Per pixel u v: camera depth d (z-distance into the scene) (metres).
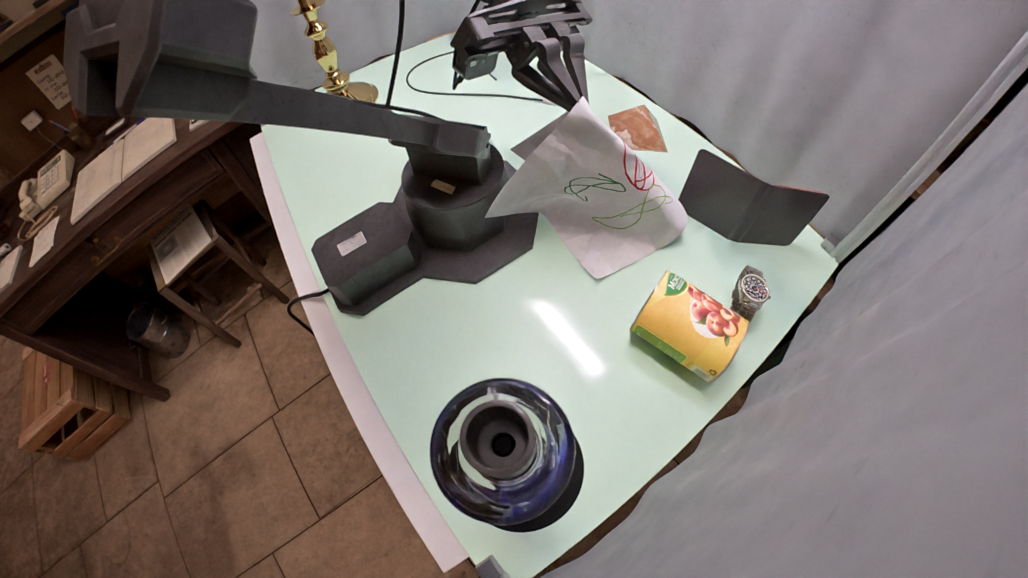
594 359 0.399
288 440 1.134
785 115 0.441
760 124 0.485
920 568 0.051
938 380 0.098
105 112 0.094
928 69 0.258
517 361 0.397
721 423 0.328
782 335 0.412
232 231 1.255
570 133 0.332
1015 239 0.101
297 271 0.452
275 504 1.024
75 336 0.799
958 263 0.140
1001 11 0.169
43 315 0.613
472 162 0.378
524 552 0.306
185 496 0.993
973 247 0.131
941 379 0.096
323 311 0.425
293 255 0.464
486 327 0.415
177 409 1.148
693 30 0.476
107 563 0.810
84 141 0.735
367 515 1.036
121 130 0.796
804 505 0.113
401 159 0.546
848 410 0.148
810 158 0.456
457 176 0.403
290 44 0.570
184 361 1.249
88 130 0.745
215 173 0.834
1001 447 0.052
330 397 1.217
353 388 0.381
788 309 0.429
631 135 0.549
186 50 0.081
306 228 0.483
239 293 1.412
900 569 0.055
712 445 0.314
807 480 0.125
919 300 0.164
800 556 0.092
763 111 0.471
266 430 1.144
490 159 0.411
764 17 0.383
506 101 0.618
